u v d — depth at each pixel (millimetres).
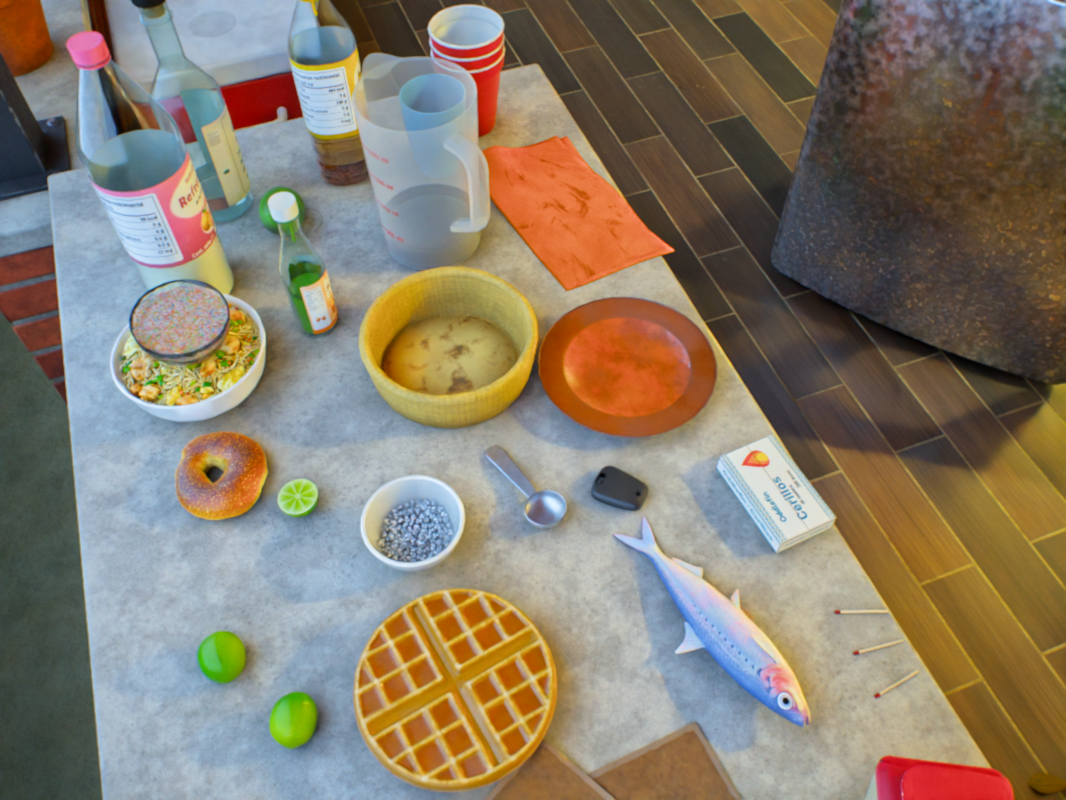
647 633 858
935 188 1878
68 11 1571
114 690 833
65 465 2053
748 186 2565
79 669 1775
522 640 819
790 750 793
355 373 1045
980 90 1690
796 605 872
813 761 788
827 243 2150
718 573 893
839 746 795
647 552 899
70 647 1801
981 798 677
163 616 874
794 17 3059
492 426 999
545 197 1212
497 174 1223
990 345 2083
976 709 1702
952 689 1725
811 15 3063
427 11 3110
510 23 3060
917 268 2037
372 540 887
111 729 812
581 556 905
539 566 900
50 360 1446
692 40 2988
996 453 2032
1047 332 1989
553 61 2930
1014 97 1663
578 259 1144
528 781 778
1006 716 1694
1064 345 1997
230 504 918
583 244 1160
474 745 762
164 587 892
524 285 1123
